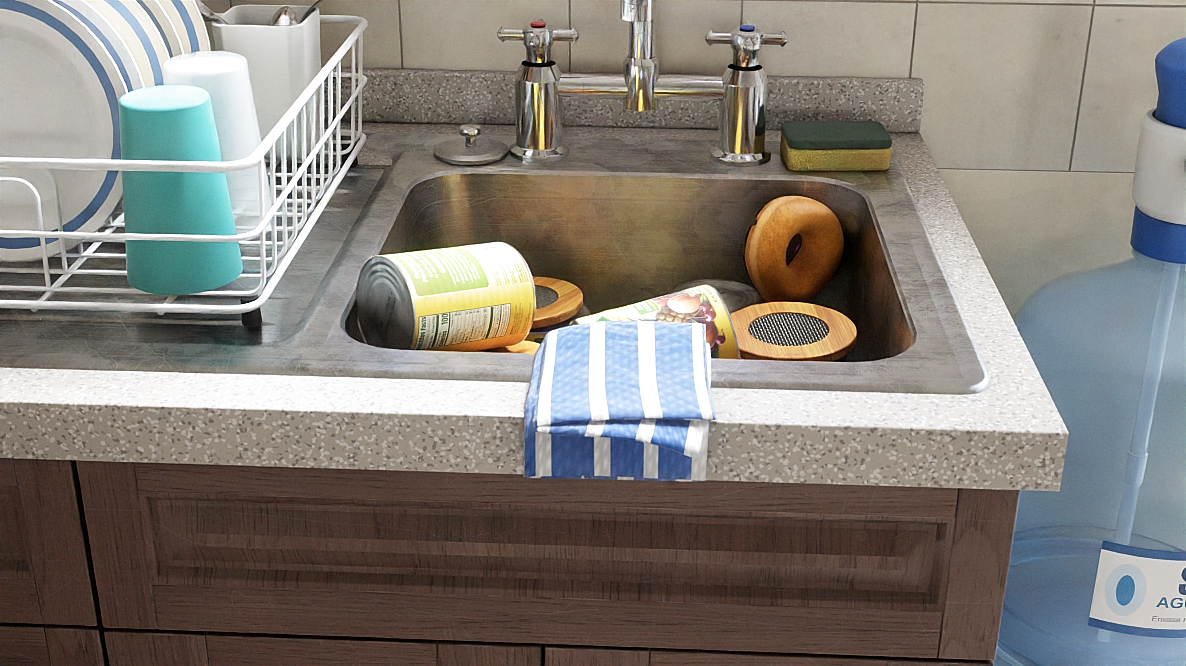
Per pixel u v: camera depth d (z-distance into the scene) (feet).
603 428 2.788
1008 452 2.850
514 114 4.605
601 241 4.265
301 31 3.895
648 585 3.176
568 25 4.538
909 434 2.846
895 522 3.075
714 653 3.219
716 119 4.577
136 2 3.480
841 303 4.200
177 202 3.159
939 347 3.151
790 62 4.549
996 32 4.476
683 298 3.392
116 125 3.277
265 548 3.169
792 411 2.901
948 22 4.471
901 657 3.208
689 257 4.268
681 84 4.207
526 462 2.846
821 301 4.265
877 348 3.642
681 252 4.264
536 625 3.211
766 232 3.940
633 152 4.358
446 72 4.570
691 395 2.892
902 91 4.508
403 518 3.139
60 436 2.951
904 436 2.848
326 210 3.955
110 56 3.227
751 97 4.175
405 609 3.212
